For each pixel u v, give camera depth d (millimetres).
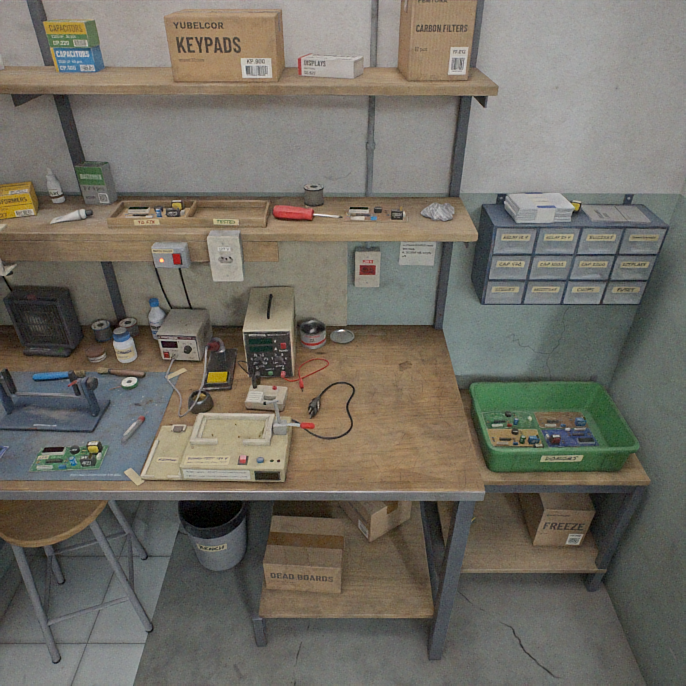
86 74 1217
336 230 1309
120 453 1308
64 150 1455
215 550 1901
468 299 1722
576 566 1864
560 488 1619
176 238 1300
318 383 1529
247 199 1475
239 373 1564
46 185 1510
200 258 1331
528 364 1872
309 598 1715
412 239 1302
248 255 1326
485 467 1633
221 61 1121
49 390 1497
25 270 1649
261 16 1077
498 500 2091
